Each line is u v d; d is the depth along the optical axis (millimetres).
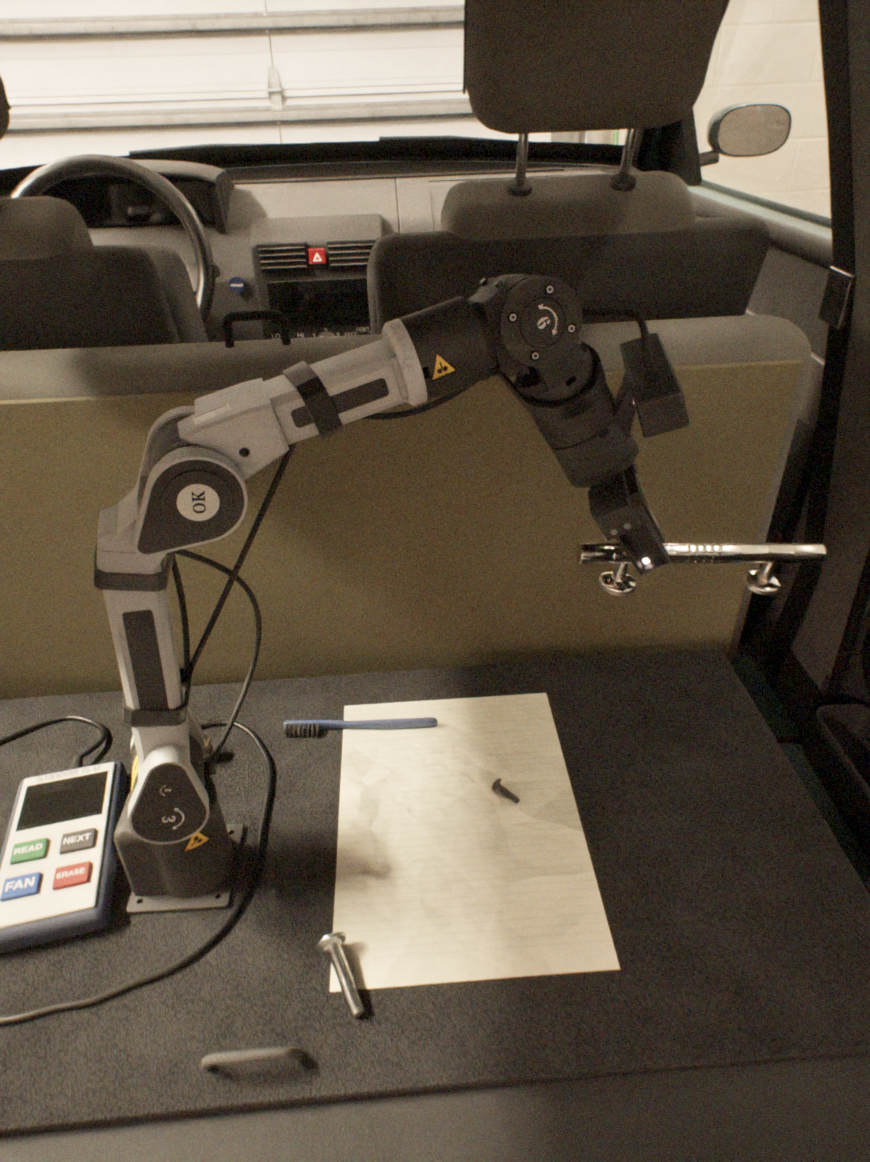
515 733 873
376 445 848
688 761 832
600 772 823
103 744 880
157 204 1590
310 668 1027
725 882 711
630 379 548
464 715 899
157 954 671
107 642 981
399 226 1636
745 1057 591
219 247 1626
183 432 500
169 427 535
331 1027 616
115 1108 575
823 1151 550
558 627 1013
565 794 800
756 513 930
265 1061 597
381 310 955
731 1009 619
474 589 969
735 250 915
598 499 566
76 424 813
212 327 1710
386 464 862
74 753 870
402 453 855
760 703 1236
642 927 678
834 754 960
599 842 751
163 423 545
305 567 934
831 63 788
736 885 709
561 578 968
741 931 672
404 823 776
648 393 518
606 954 658
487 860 738
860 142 853
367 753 855
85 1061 602
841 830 933
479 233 895
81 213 1590
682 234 906
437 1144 559
